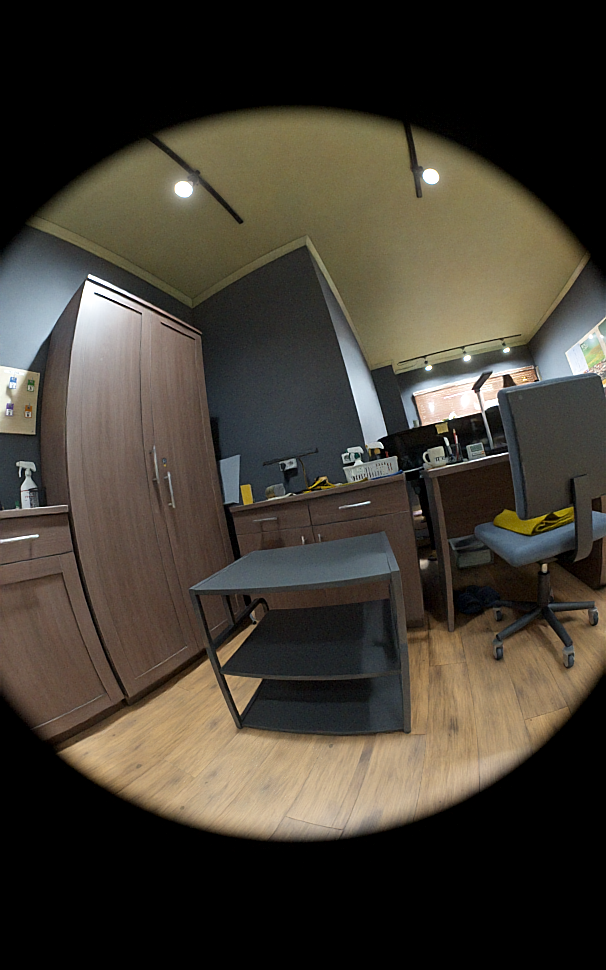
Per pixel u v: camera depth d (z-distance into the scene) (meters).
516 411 0.520
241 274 1.984
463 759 0.322
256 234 1.596
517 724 0.340
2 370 0.738
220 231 1.487
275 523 1.291
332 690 0.750
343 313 2.821
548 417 0.487
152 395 1.163
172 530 1.132
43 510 0.630
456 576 1.461
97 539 0.800
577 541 0.447
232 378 2.024
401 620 0.518
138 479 1.029
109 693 0.620
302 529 1.231
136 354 1.100
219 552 1.390
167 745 0.516
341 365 1.652
